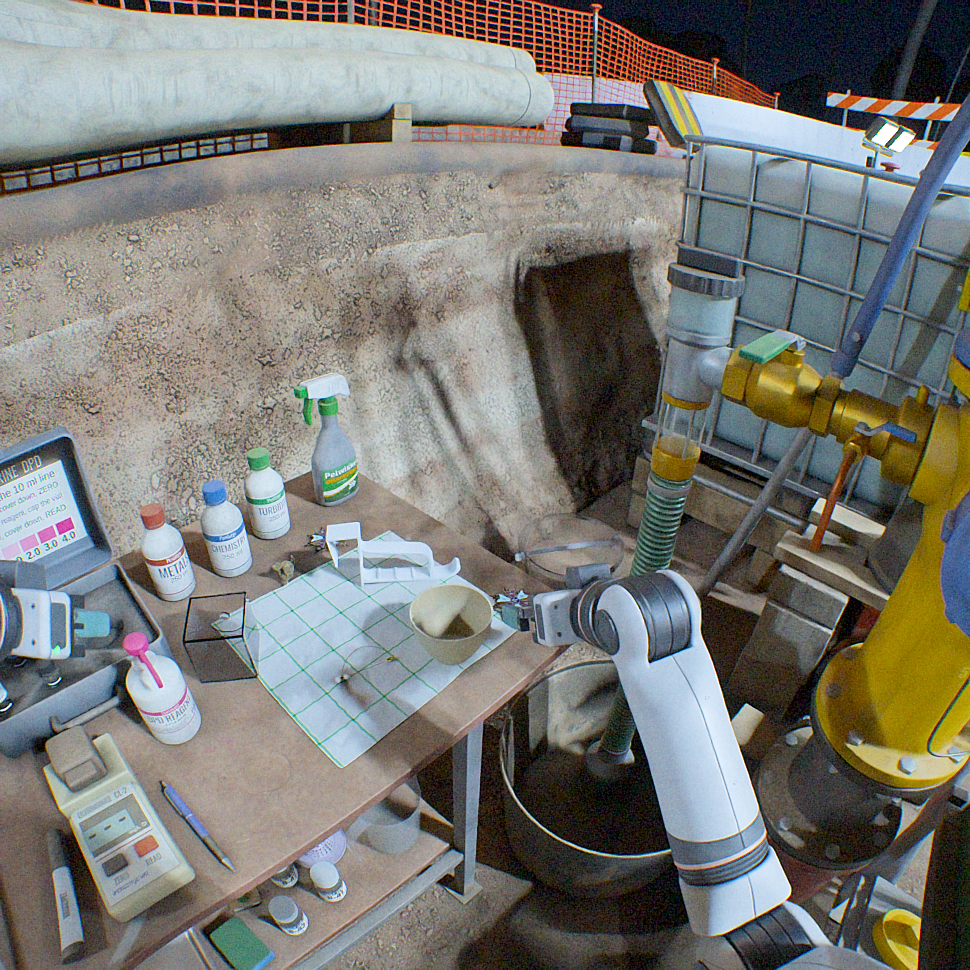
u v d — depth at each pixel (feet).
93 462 4.243
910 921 2.557
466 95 6.680
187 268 4.331
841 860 2.383
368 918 2.783
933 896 2.043
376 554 2.991
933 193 2.935
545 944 3.286
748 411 5.951
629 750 4.161
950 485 1.748
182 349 4.473
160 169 3.892
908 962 2.417
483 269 6.738
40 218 3.271
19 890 1.380
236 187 4.346
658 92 9.102
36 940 1.281
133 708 2.079
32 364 3.688
